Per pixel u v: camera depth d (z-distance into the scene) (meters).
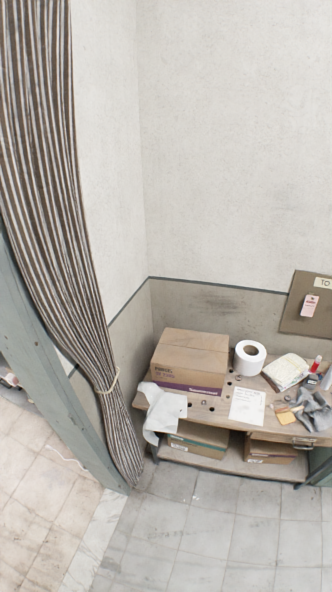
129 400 1.122
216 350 1.007
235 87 0.602
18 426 1.648
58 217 0.422
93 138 0.539
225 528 1.067
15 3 0.143
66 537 0.992
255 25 0.440
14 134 0.275
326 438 0.761
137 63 0.616
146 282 1.142
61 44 0.262
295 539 0.938
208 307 1.163
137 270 1.013
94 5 0.322
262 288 1.021
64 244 0.456
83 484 1.310
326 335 1.028
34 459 1.424
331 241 0.809
